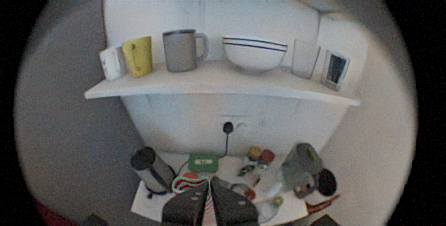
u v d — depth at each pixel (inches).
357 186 9.53
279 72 10.73
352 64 11.12
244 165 22.07
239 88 7.58
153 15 10.61
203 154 22.95
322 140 23.54
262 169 19.73
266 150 22.14
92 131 11.02
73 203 4.22
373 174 6.23
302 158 13.51
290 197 16.38
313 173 11.48
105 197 10.64
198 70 10.21
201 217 2.91
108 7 8.19
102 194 10.26
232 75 8.97
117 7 8.70
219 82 7.68
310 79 10.04
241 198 2.60
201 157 22.47
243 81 7.92
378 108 7.57
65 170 5.05
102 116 13.19
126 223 12.73
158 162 16.02
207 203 4.70
